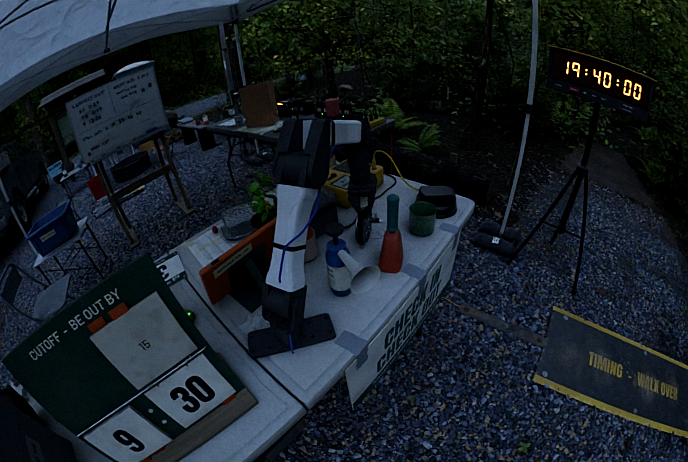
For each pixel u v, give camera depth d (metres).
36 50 0.858
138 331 0.321
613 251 1.624
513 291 1.513
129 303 0.316
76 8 0.883
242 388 0.473
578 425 0.759
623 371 0.864
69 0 0.750
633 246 1.612
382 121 1.904
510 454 0.772
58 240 1.420
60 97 3.812
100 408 0.266
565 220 1.383
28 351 0.181
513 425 0.875
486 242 1.793
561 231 1.422
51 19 0.747
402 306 0.667
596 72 0.842
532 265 1.656
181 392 0.377
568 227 1.942
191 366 0.391
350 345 0.568
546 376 1.018
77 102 1.429
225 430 0.408
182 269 0.795
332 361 0.539
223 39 2.749
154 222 2.505
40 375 0.191
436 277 0.844
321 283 0.725
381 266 0.737
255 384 0.497
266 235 0.672
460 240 1.943
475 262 1.756
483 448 0.830
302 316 0.538
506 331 1.288
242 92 1.979
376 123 1.858
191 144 4.839
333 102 1.886
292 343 0.556
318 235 0.873
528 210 2.194
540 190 2.446
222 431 0.406
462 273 1.687
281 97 5.248
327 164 0.504
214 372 0.423
